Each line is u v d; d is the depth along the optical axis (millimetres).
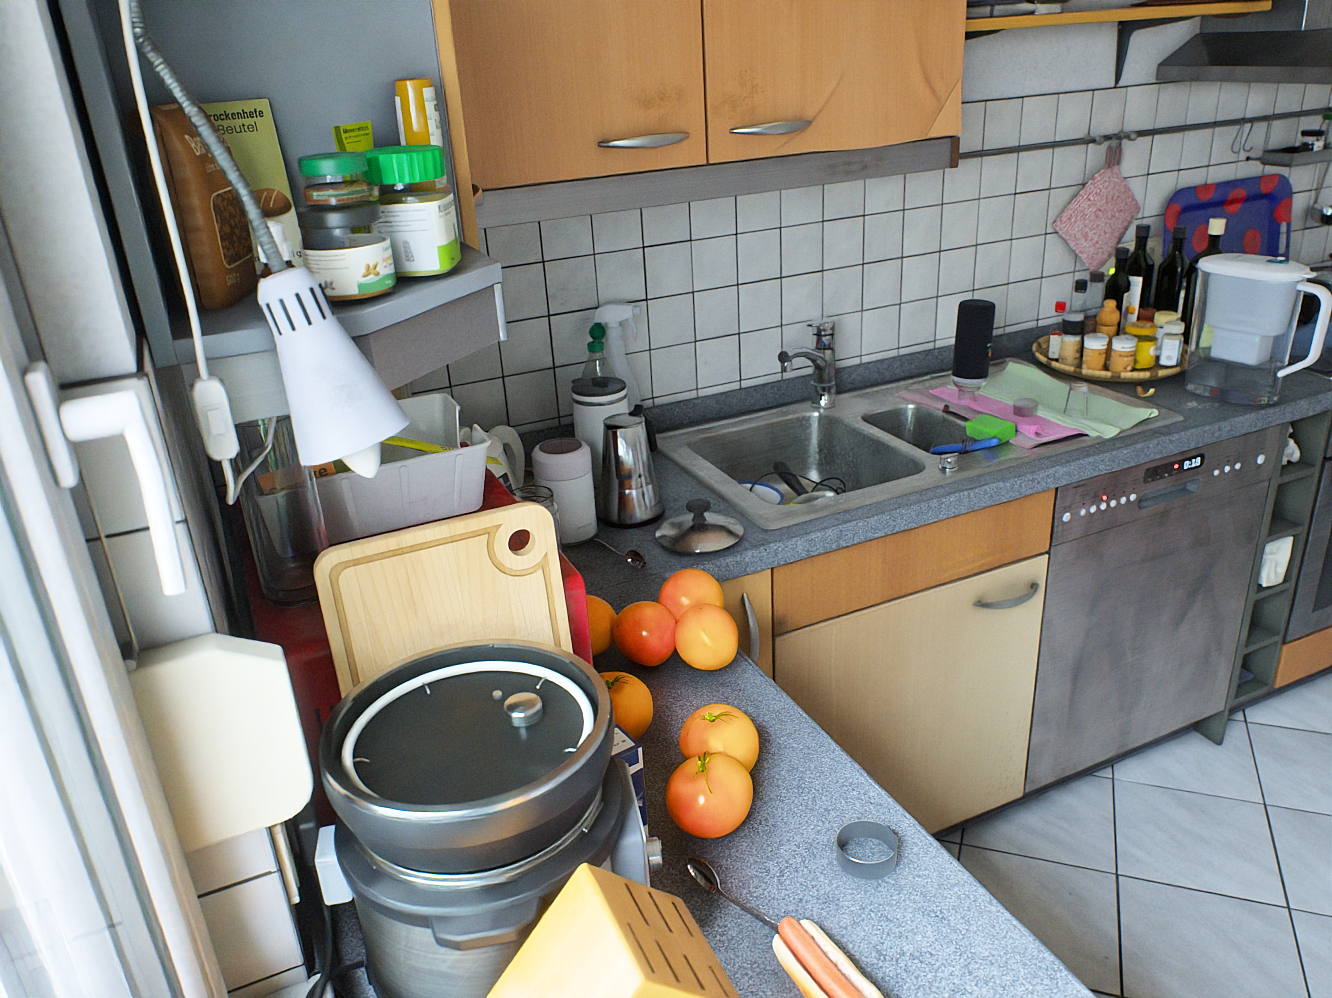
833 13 1672
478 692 890
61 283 626
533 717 844
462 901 757
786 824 1076
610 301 2027
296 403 739
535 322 1977
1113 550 2043
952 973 899
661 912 741
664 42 1572
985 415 2025
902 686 1919
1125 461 1937
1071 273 2516
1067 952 1951
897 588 1825
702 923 964
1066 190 2419
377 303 832
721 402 2200
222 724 730
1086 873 2125
